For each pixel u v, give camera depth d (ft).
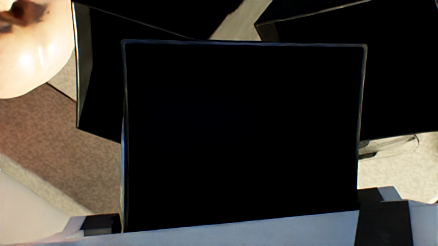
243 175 1.158
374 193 0.871
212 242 0.693
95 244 0.716
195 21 1.314
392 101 1.313
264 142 1.155
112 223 0.866
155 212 1.154
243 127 1.151
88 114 1.513
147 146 1.144
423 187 1.735
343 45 0.809
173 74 1.136
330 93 0.920
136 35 1.576
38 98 1.939
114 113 1.522
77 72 1.416
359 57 0.820
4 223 1.785
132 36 1.561
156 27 1.297
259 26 1.230
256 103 1.149
